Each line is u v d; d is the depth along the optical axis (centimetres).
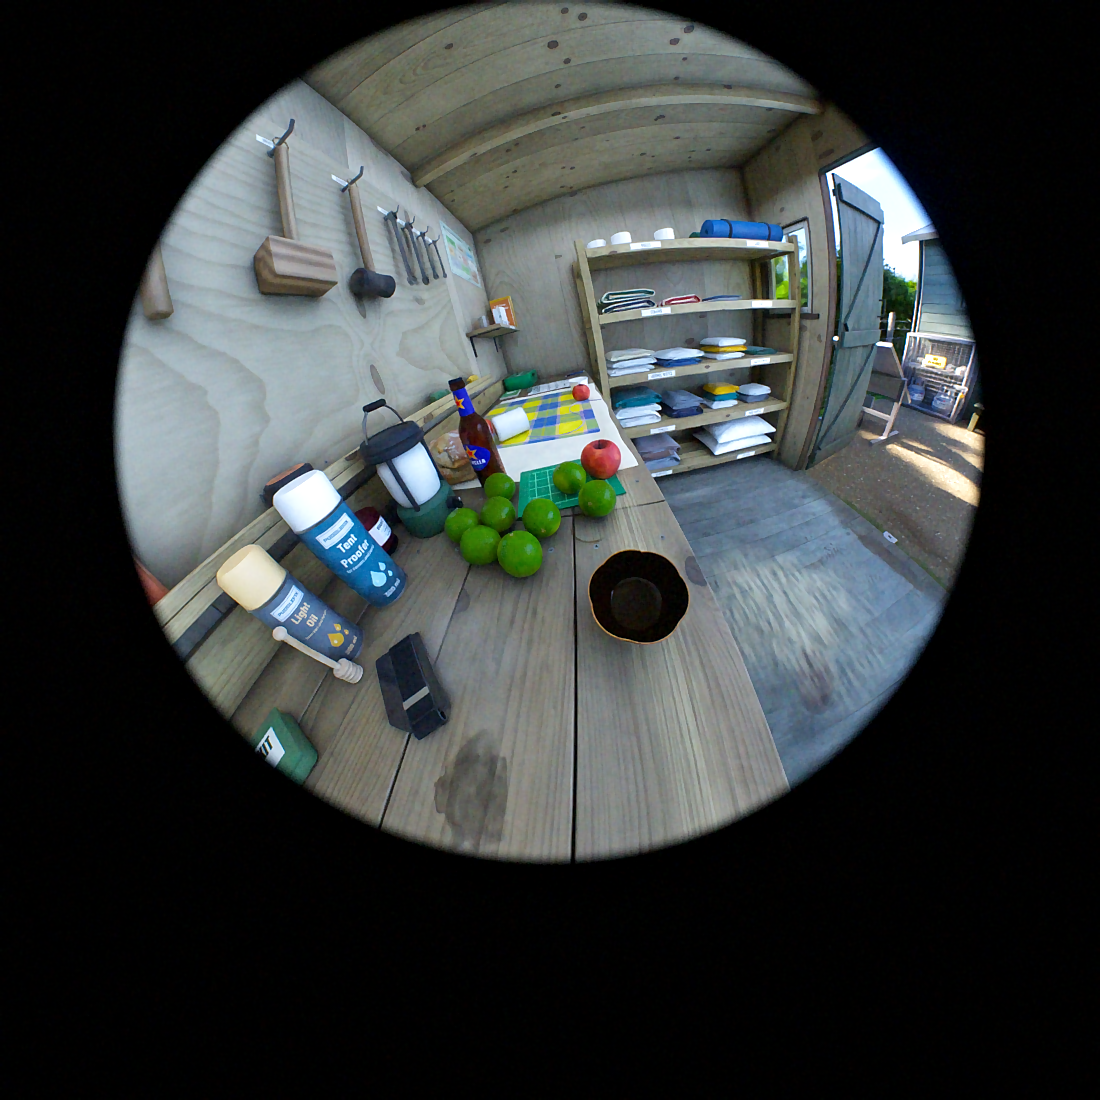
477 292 116.6
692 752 5.3
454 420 74.1
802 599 49.7
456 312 88.7
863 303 57.5
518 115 40.6
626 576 17.9
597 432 54.1
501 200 91.7
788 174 48.6
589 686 11.4
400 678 11.6
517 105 36.3
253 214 11.7
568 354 148.8
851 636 27.2
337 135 19.5
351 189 26.1
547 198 101.4
